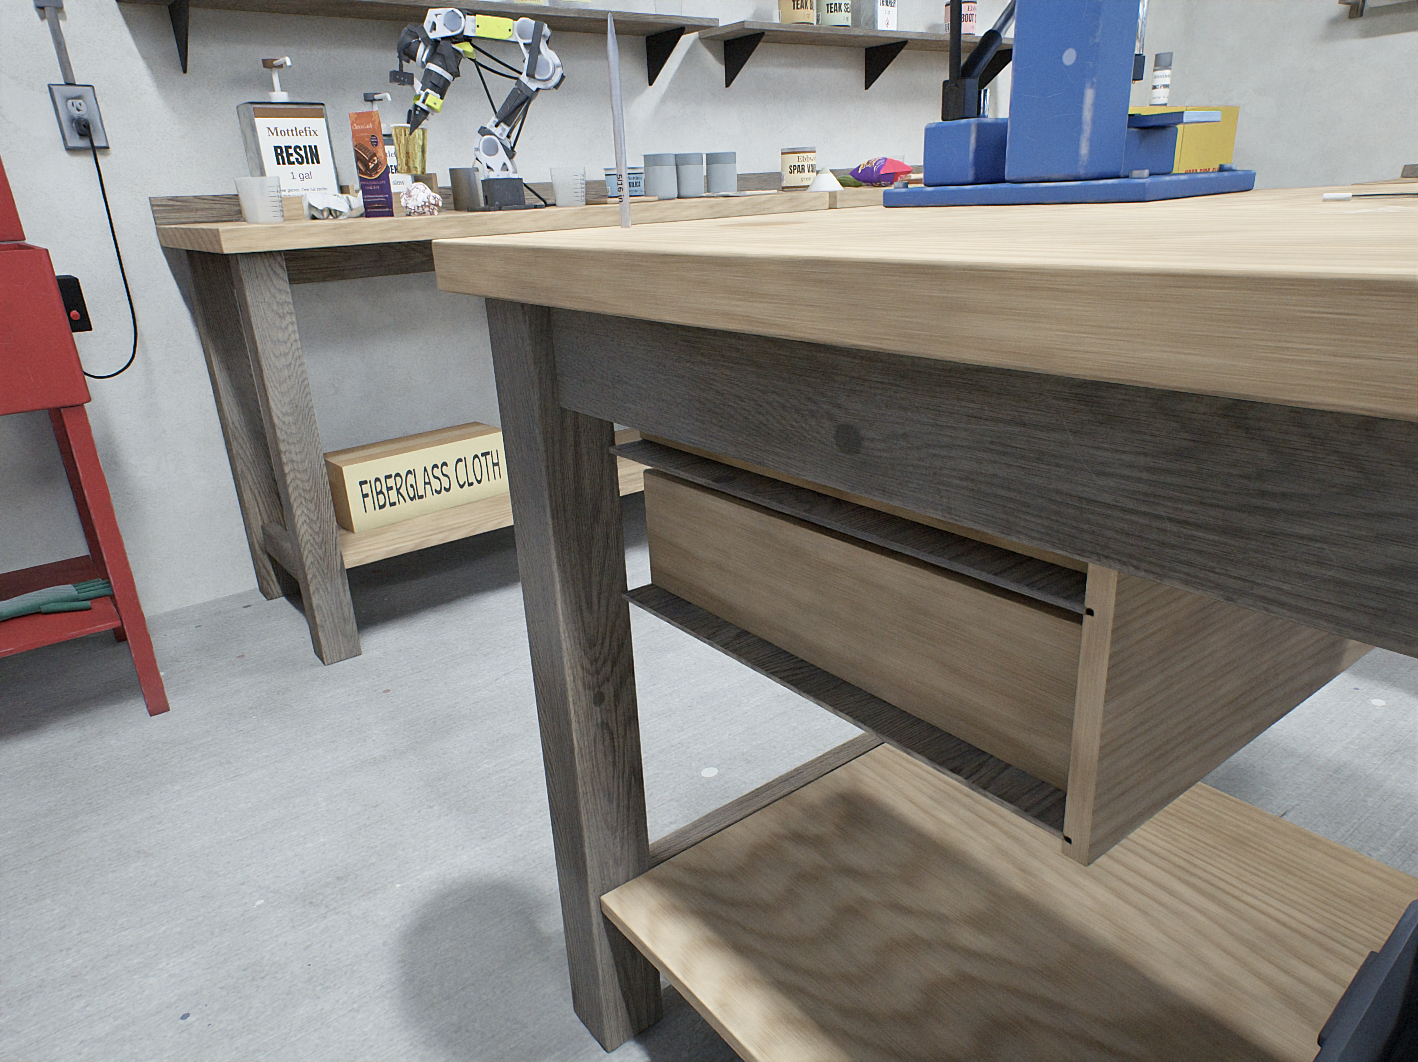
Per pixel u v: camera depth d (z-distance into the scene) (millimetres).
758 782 1580
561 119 2684
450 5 2219
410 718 1830
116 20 2037
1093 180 885
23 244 1868
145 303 2189
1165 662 564
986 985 894
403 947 1274
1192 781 634
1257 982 886
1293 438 373
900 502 547
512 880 1385
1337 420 360
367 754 1719
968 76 1002
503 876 1394
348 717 1845
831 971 917
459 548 2699
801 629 778
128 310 2173
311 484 1939
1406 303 291
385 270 2401
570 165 2734
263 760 1718
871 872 1044
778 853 1080
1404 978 802
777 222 861
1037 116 906
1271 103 4280
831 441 580
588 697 954
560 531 885
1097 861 1045
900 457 539
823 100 3235
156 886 1416
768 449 630
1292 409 371
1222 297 331
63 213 2060
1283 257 347
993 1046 833
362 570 2574
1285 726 1666
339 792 1613
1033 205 923
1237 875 1016
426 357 2615
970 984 896
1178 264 345
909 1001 881
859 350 543
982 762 646
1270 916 961
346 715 1853
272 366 1840
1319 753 1588
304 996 1206
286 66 2245
